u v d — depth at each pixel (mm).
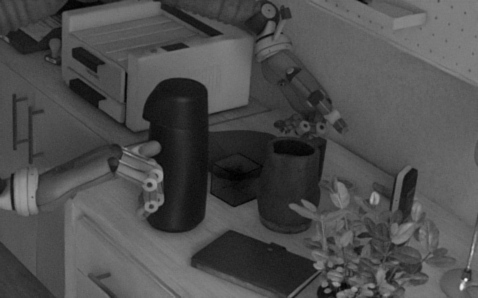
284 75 2556
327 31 2680
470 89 2357
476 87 2342
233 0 2536
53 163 3018
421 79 2468
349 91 2672
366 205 1876
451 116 2423
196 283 2144
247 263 2181
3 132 3236
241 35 2811
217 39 2775
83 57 2760
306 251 2273
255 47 2571
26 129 3103
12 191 2000
